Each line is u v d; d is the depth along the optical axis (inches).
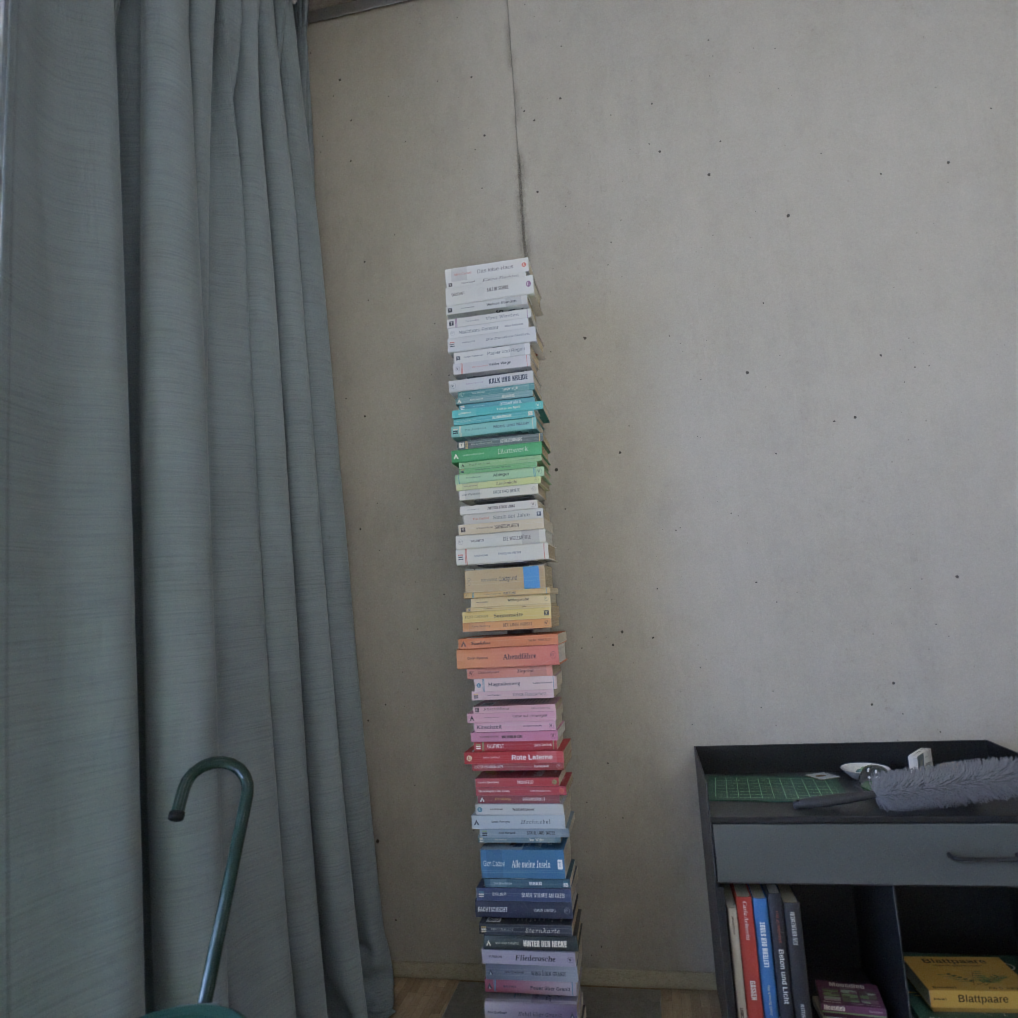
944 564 71.29
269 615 64.24
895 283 75.67
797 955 56.93
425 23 91.45
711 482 76.90
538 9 88.41
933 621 70.84
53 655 44.13
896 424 73.87
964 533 71.28
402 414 85.19
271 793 59.09
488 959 60.58
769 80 81.29
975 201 75.09
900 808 56.82
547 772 63.35
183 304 55.61
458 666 63.80
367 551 83.88
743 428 76.94
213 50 71.39
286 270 73.71
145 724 51.14
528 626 63.43
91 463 47.91
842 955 68.12
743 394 77.40
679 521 77.06
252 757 58.72
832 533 73.78
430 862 77.80
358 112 91.78
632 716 75.47
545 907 60.08
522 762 61.72
